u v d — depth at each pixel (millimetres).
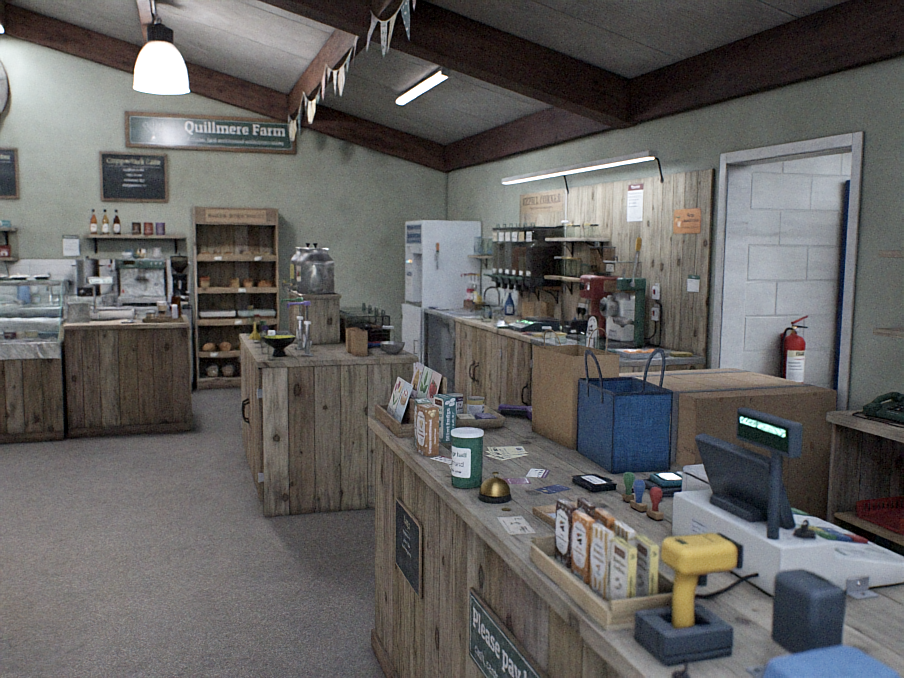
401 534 2853
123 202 9132
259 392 4865
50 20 8634
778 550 1589
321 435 4999
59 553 4349
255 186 9521
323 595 3865
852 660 1071
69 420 6876
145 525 4788
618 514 2104
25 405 6692
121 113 9032
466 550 2229
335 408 5006
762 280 5513
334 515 4997
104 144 9016
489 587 2067
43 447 6555
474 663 2152
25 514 4958
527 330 6588
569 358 2748
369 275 10014
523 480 2392
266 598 3827
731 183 4977
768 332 5565
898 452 3657
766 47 4512
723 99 4927
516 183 8090
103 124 8992
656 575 1507
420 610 2691
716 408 3904
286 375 4899
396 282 10120
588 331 5436
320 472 5021
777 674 1046
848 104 4065
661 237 5631
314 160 9682
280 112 9399
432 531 2530
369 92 8307
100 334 6875
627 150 6076
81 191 8998
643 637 1405
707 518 1803
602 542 1579
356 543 4536
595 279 5998
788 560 1586
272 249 9650
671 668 1340
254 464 5276
